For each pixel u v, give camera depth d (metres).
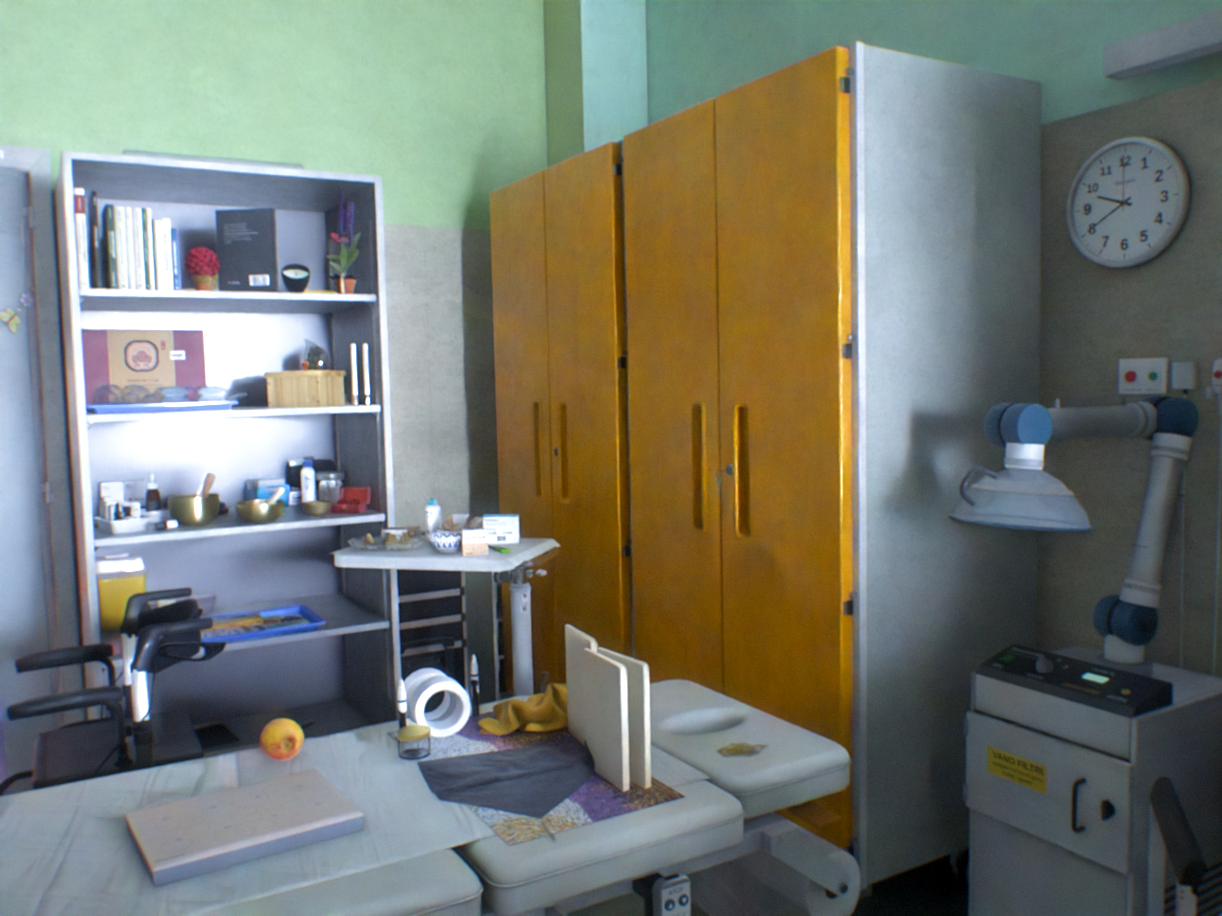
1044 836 2.113
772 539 2.459
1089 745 2.028
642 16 4.097
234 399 3.658
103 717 2.691
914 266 2.309
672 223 2.748
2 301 3.203
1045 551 2.637
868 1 3.058
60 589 3.391
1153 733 1.967
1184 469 2.293
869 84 2.209
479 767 1.771
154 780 1.746
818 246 2.259
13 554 3.245
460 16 4.043
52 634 3.380
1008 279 2.477
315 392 3.240
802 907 1.789
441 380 4.084
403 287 3.982
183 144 3.547
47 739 2.555
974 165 2.394
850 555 2.271
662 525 2.880
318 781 1.646
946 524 2.409
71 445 3.319
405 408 4.013
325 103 3.790
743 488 2.589
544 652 3.592
